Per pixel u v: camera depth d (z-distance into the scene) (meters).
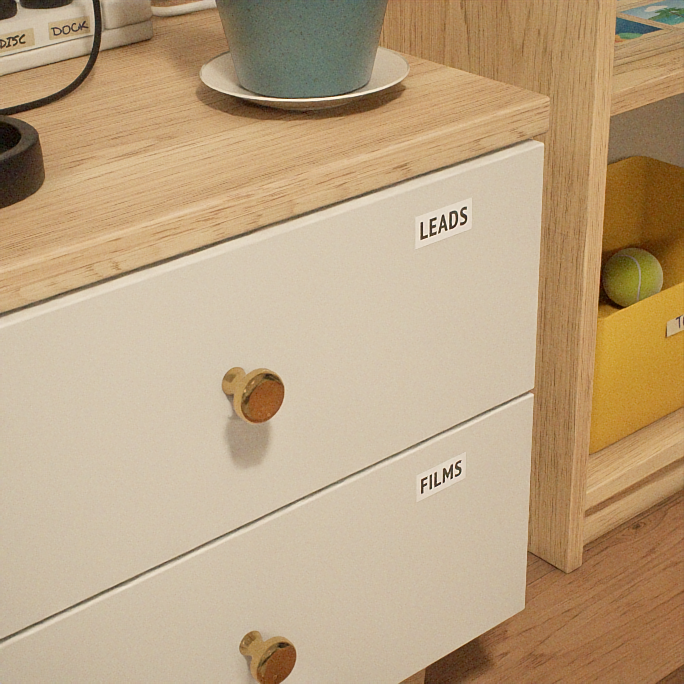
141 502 0.827
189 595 0.877
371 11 0.905
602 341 1.292
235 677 0.928
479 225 0.935
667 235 1.640
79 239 0.751
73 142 0.885
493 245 0.950
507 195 0.943
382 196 0.872
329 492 0.927
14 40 1.006
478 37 1.202
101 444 0.794
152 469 0.824
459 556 1.040
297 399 0.881
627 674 1.203
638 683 1.193
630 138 1.670
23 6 1.034
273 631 0.937
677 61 1.216
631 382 1.351
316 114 0.922
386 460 0.958
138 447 0.812
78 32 1.039
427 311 0.930
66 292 0.761
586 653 1.228
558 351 1.244
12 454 0.758
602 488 1.323
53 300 0.753
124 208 0.788
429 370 0.950
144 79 0.997
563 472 1.287
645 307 1.314
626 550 1.357
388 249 0.888
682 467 1.432
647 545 1.364
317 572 0.946
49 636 0.816
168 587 0.863
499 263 0.960
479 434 1.007
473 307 0.958
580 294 1.203
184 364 0.813
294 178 0.827
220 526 0.874
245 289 0.824
